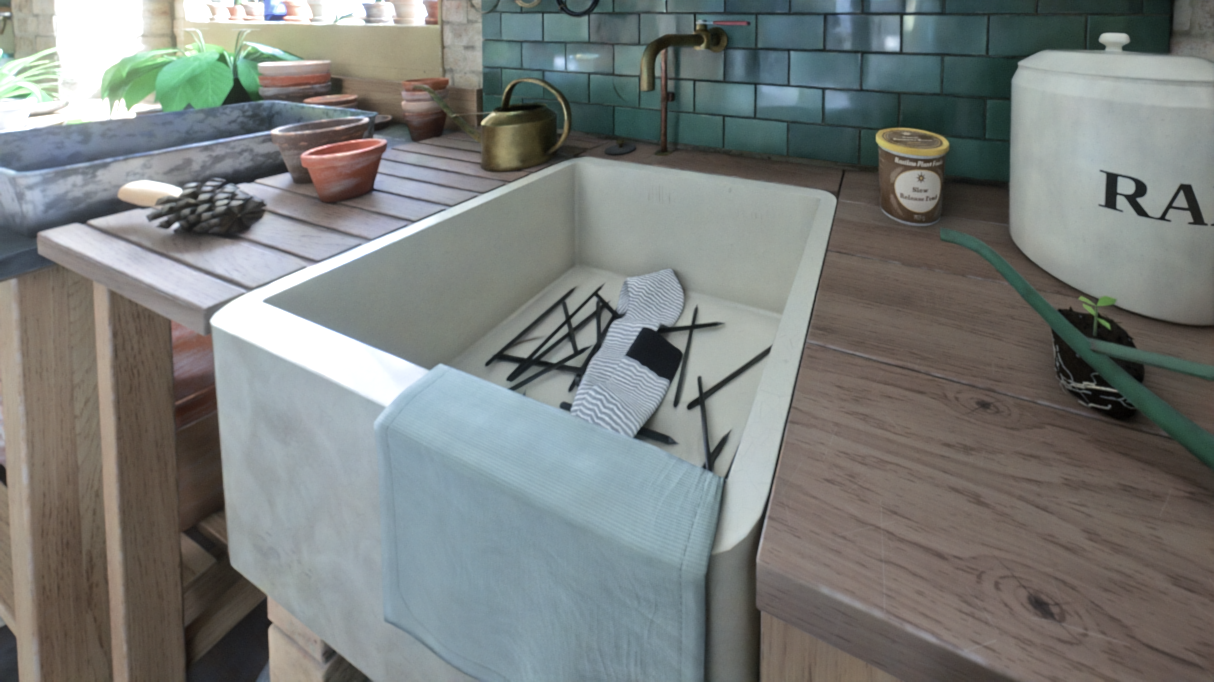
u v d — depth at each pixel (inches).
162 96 35.64
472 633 9.11
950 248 18.10
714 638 7.66
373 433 10.55
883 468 8.97
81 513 20.06
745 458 9.19
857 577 7.18
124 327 19.35
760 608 7.40
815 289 15.22
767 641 7.52
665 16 32.07
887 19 26.76
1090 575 7.25
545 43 36.01
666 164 28.55
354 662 11.38
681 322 23.74
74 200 19.69
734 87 30.39
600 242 28.54
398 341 18.30
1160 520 8.09
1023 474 8.89
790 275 24.18
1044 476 8.86
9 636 25.66
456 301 20.82
